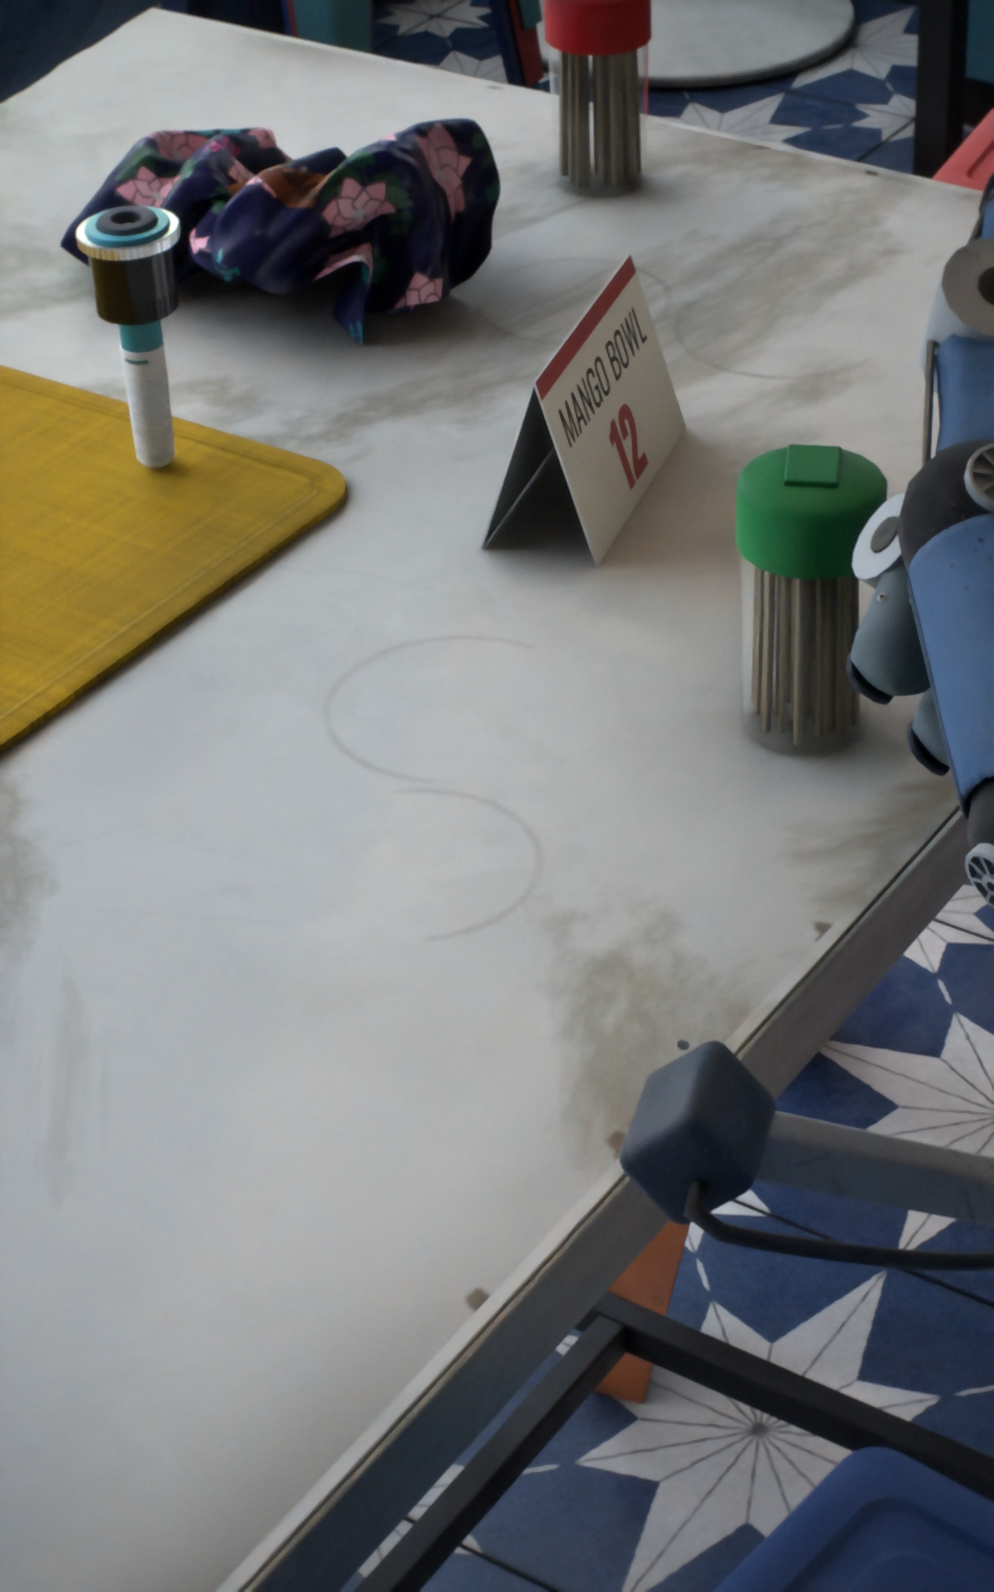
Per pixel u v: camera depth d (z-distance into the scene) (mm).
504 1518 1550
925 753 734
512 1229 653
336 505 913
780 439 942
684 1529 1540
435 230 1000
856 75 3155
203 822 781
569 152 1098
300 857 767
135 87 1202
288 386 981
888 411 955
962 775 621
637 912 744
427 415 962
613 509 894
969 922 1952
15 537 900
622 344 910
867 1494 967
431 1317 631
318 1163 672
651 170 1117
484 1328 629
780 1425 1597
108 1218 659
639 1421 1603
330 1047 705
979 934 1943
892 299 1022
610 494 893
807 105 3090
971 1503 962
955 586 630
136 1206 662
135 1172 671
